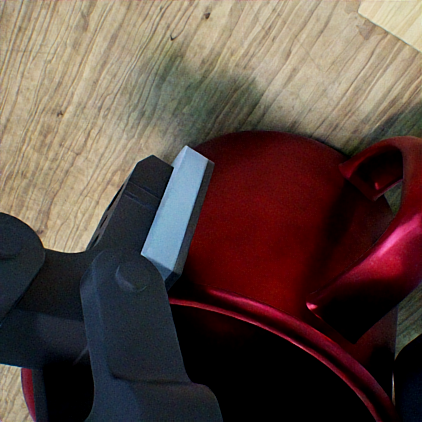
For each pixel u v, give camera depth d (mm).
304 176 170
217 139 191
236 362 220
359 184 178
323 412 194
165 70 192
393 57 172
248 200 159
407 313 217
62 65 200
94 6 186
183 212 119
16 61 204
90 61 197
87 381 108
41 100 209
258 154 176
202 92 192
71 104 207
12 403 310
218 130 198
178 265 109
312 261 147
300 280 141
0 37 200
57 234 240
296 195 163
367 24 169
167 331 97
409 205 131
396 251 128
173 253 110
